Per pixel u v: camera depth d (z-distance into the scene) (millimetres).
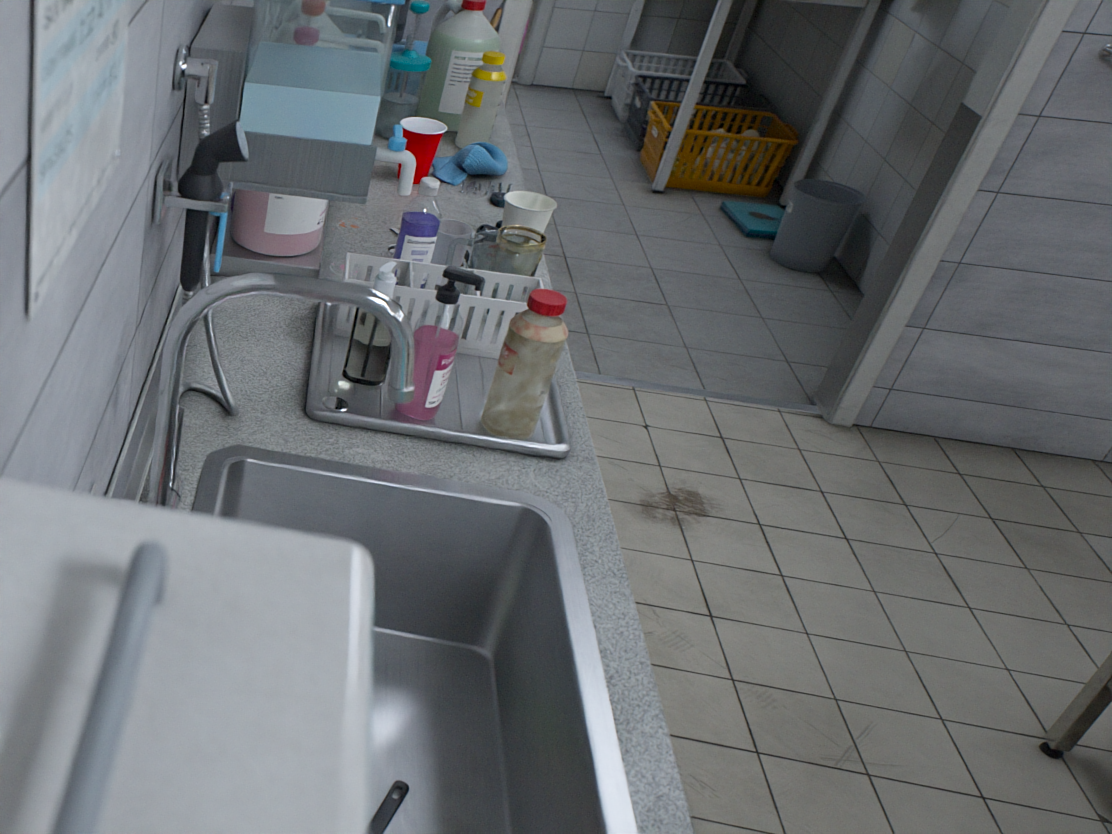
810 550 2807
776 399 3400
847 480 3062
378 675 1535
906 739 2309
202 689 425
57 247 782
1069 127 2752
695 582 2692
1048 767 2260
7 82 605
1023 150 2803
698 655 2490
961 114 2872
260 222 1914
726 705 2370
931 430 3246
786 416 3322
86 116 805
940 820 2145
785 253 4170
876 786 2207
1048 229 2886
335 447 1537
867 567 2760
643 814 1054
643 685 1190
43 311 793
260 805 383
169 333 1107
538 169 4936
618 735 1132
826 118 4436
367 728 420
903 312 3074
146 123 1127
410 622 1588
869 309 3161
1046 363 3067
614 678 1197
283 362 1722
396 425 1559
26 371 771
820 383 3372
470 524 1473
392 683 1524
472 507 1458
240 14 1487
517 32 2925
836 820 2137
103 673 385
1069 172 2804
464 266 2018
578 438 1575
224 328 1805
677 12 5619
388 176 2376
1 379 704
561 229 4403
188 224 1292
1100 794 2209
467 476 1492
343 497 1499
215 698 422
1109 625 2615
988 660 2506
